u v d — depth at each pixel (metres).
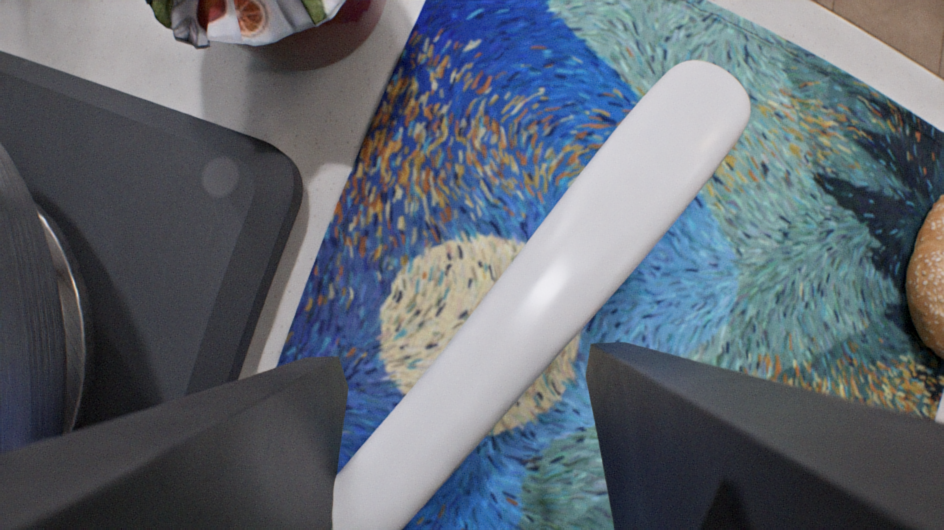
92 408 0.183
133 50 0.227
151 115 0.194
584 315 0.096
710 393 0.055
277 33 0.156
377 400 0.216
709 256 0.218
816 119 0.223
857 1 1.174
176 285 0.186
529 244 0.100
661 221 0.101
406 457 0.092
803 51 0.225
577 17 0.225
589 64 0.224
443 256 0.219
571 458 0.214
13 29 0.228
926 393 0.214
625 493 0.079
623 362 0.080
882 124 0.223
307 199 0.222
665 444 0.061
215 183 0.188
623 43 0.224
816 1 1.173
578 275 0.096
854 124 0.223
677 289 0.218
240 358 0.201
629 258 0.098
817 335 0.216
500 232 0.220
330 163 0.223
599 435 0.098
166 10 0.154
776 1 0.227
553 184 0.221
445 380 0.094
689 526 0.052
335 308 0.218
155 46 0.227
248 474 0.059
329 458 0.093
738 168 0.220
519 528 0.212
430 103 0.223
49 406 0.124
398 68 0.224
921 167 0.221
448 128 0.222
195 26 0.153
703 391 0.056
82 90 0.195
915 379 0.215
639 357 0.083
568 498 0.213
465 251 0.219
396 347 0.217
